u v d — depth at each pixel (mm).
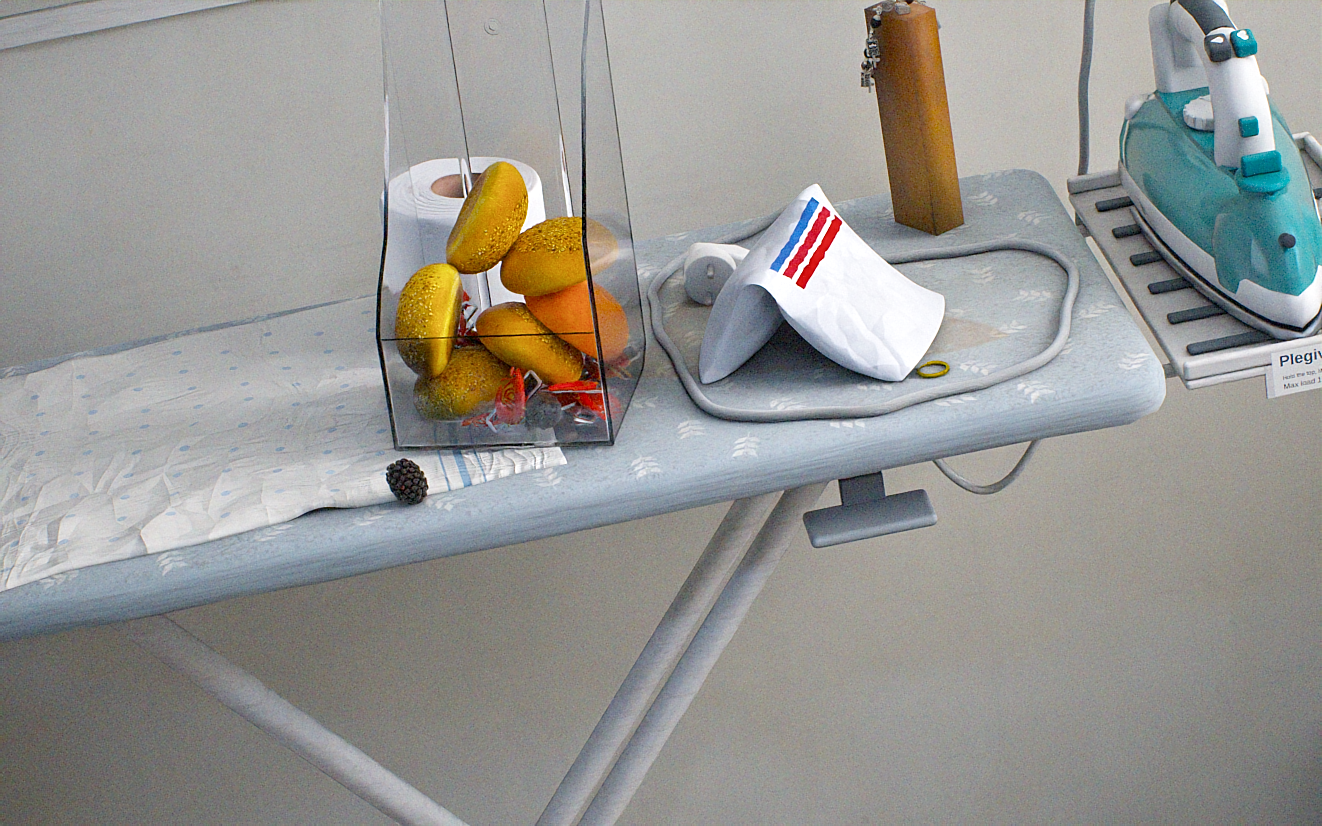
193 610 2617
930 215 2297
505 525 2042
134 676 2635
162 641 2252
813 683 2709
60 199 2460
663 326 2240
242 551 2041
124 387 2284
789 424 2075
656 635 2345
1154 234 2265
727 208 2525
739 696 2706
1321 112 2547
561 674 2679
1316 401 2653
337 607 2630
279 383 2255
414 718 2681
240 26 2420
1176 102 2280
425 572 2626
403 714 2678
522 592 2643
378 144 2471
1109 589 2704
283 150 2464
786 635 2687
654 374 2174
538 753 2708
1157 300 2198
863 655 2704
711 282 2250
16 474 2192
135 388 2279
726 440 2069
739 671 2697
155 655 2260
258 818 2703
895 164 2308
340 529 2046
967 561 2678
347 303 2357
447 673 2667
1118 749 2770
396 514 2052
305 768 2689
